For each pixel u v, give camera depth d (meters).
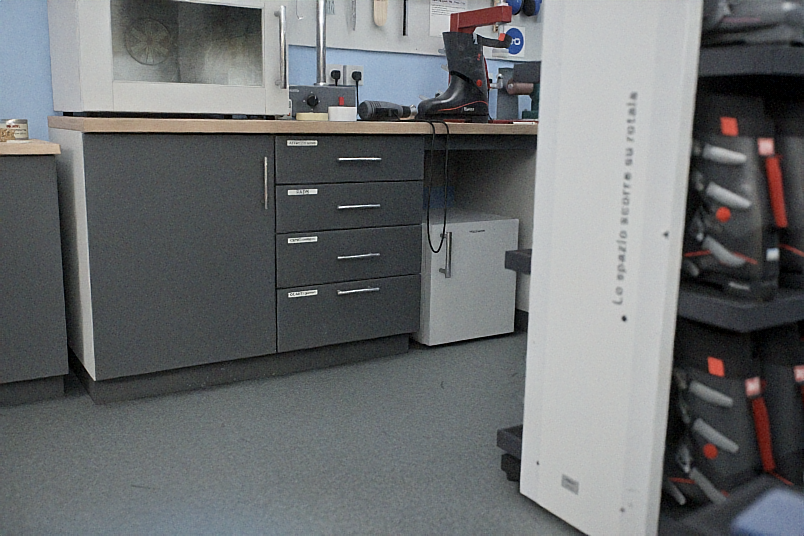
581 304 1.690
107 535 1.728
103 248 2.352
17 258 2.359
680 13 1.419
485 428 2.365
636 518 1.608
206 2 2.443
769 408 1.605
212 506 1.864
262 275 2.642
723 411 1.512
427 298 3.120
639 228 1.539
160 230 2.434
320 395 2.617
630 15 1.515
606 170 1.599
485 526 1.796
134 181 2.367
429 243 2.936
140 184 2.378
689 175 1.768
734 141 1.434
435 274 3.095
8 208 2.323
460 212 3.457
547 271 1.773
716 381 1.514
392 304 2.943
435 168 3.676
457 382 2.771
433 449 2.208
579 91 1.644
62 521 1.783
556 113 1.707
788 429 1.591
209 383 2.680
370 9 3.362
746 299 1.458
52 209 2.388
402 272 2.943
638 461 1.591
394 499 1.915
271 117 2.676
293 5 3.175
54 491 1.923
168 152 2.407
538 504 1.904
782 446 1.597
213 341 2.587
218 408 2.484
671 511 1.628
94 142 2.288
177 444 2.209
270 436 2.276
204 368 2.661
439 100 2.954
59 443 2.200
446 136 2.971
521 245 3.388
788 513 0.899
